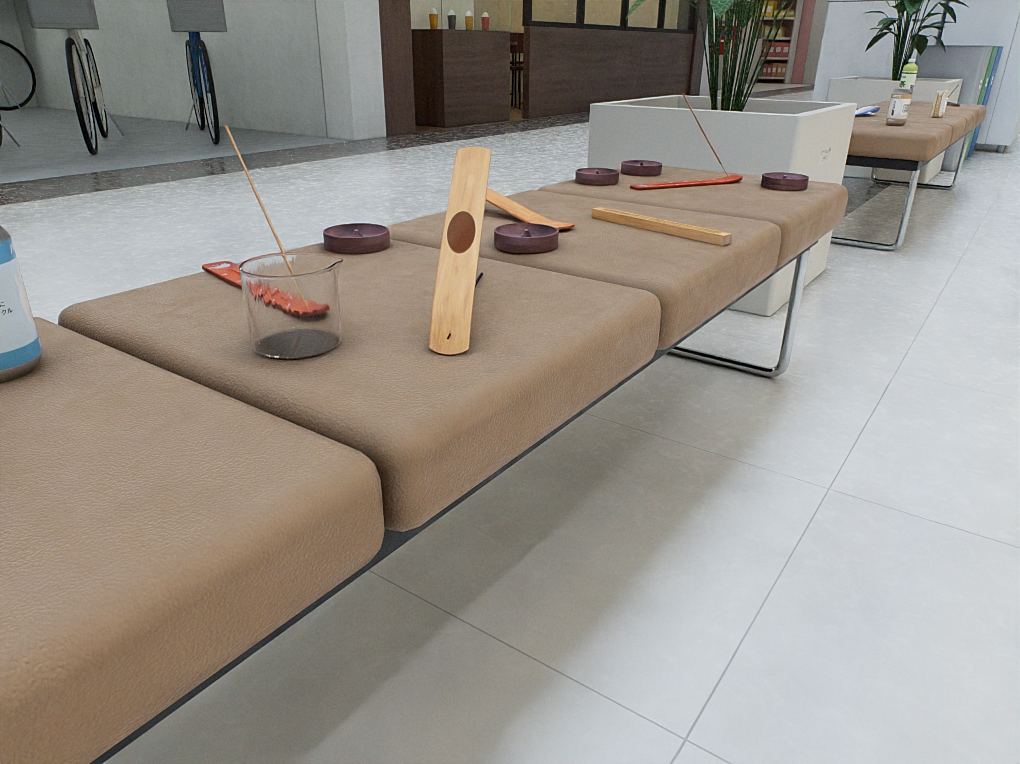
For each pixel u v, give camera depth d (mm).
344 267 893
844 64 5682
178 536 403
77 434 506
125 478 456
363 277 856
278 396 577
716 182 1460
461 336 643
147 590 372
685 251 979
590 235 1058
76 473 461
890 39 5457
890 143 2478
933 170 4180
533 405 635
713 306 965
